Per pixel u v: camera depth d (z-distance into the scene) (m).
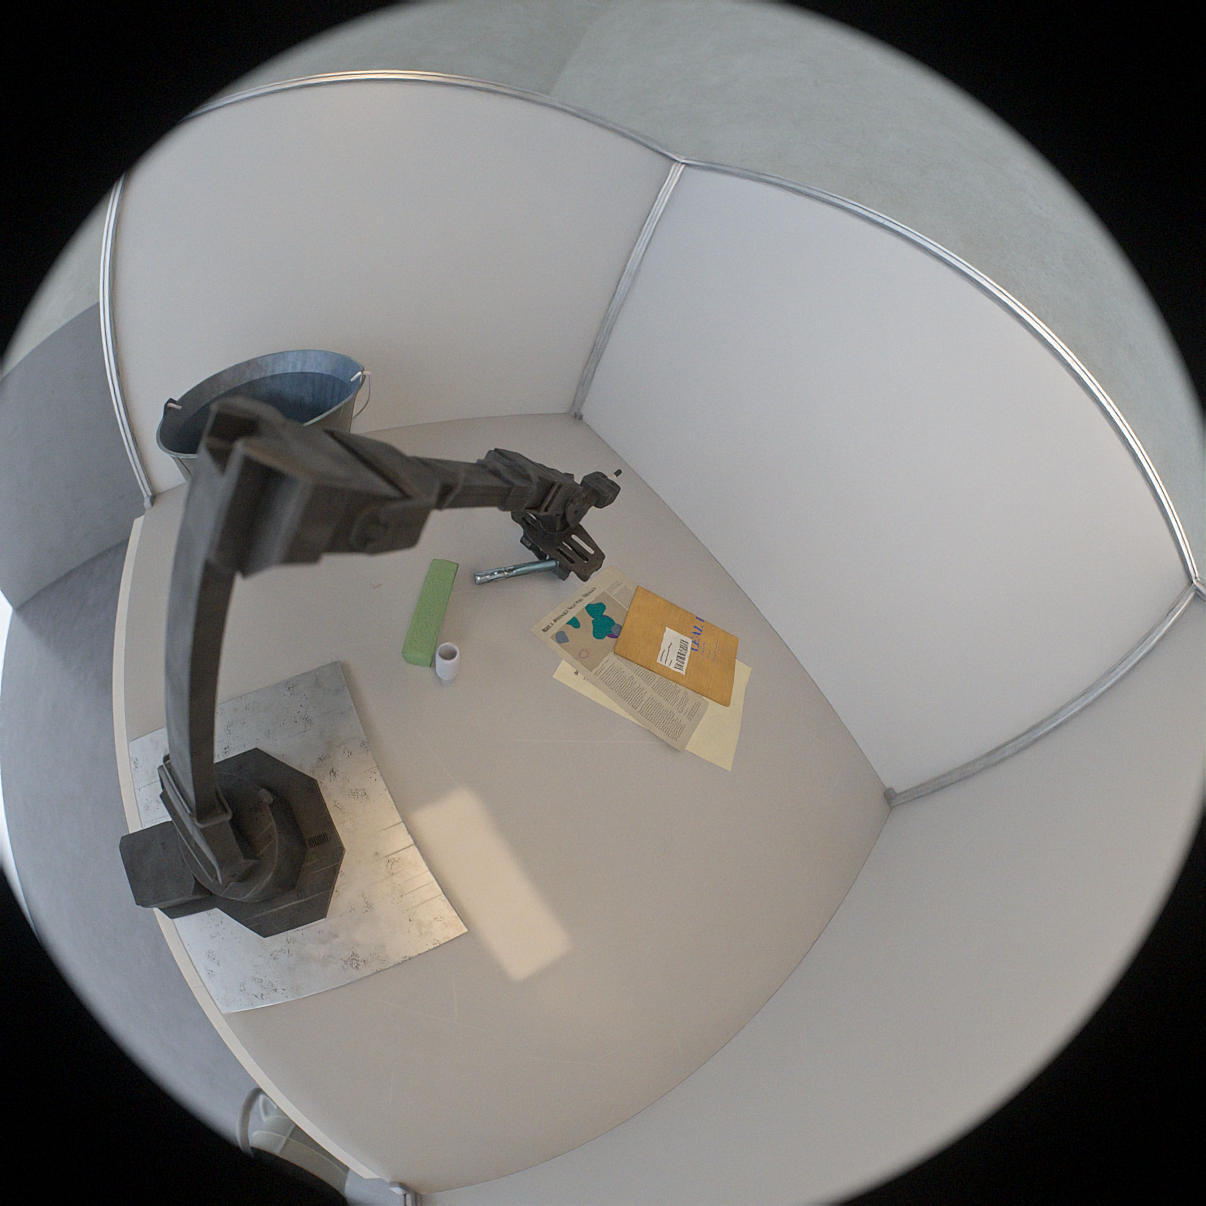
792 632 0.722
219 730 0.316
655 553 0.763
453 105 0.203
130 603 0.324
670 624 0.659
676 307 0.658
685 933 0.376
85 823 0.379
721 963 0.357
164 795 0.164
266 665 0.395
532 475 0.339
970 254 0.252
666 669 0.601
